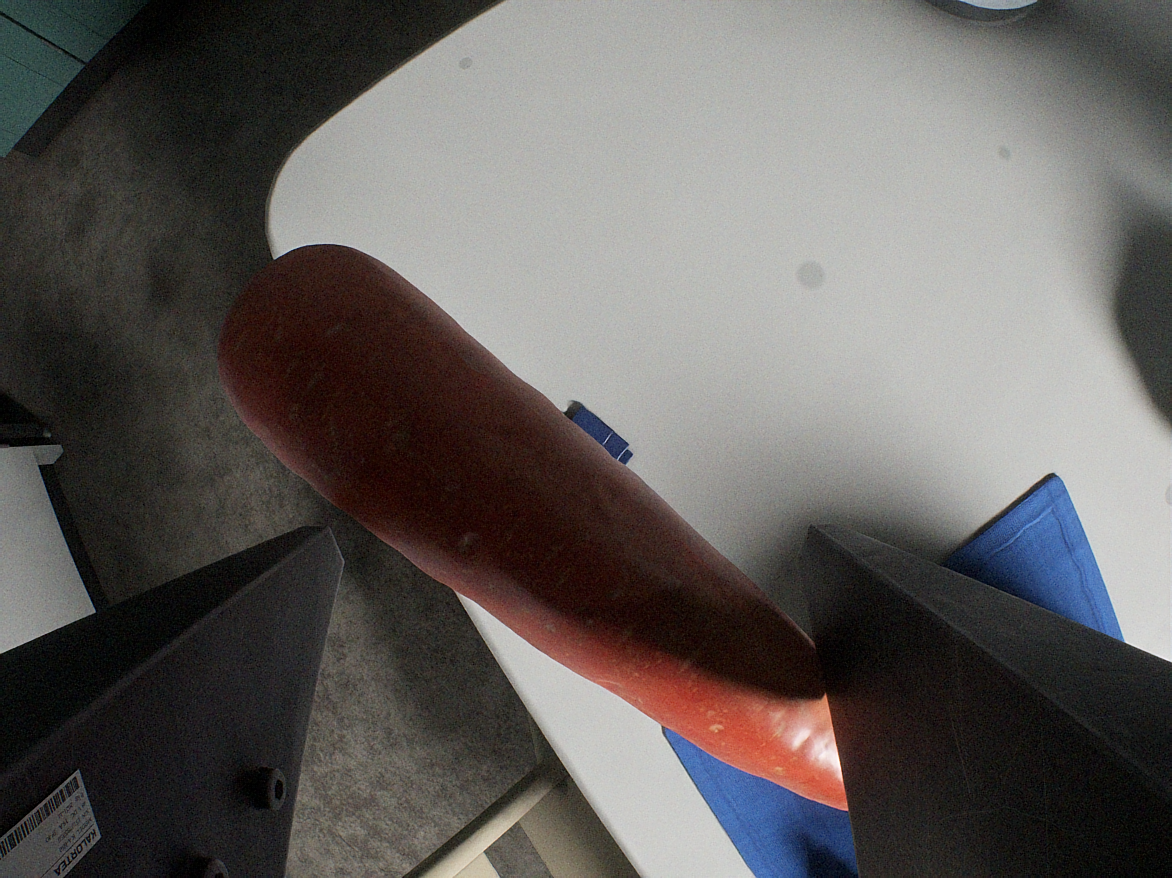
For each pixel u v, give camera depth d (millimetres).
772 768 108
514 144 258
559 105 254
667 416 253
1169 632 219
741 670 103
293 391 101
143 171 1133
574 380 258
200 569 90
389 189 268
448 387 102
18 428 1107
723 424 250
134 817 52
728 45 242
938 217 232
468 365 106
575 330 258
